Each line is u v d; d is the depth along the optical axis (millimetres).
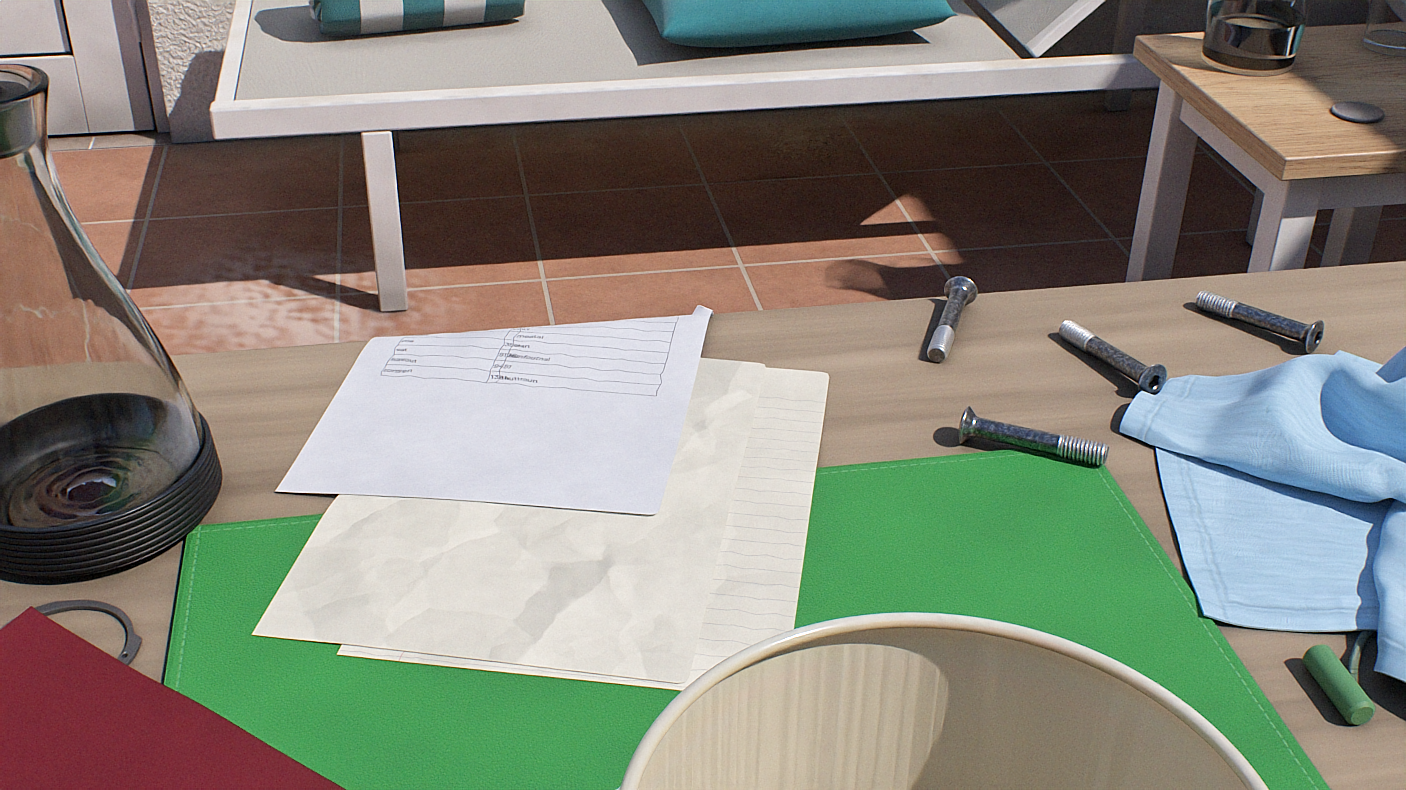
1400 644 521
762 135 2836
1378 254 2467
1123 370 680
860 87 2211
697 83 2167
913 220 2547
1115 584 561
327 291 2318
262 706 503
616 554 570
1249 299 750
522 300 2303
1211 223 2553
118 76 2737
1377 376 627
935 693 281
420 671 518
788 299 2316
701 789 272
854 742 286
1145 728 263
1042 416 660
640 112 2172
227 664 520
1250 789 238
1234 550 582
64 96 2738
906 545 579
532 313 2270
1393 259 2453
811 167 2720
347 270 2375
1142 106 2980
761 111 2933
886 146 2802
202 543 574
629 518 589
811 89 2199
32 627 531
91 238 2453
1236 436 623
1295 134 1779
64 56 2707
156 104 2776
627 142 2801
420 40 2306
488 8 2324
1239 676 521
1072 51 2984
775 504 598
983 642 273
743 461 624
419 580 556
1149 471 627
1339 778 487
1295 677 526
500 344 698
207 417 651
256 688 510
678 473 615
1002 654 273
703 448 633
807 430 648
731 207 2580
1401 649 519
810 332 718
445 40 2307
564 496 599
